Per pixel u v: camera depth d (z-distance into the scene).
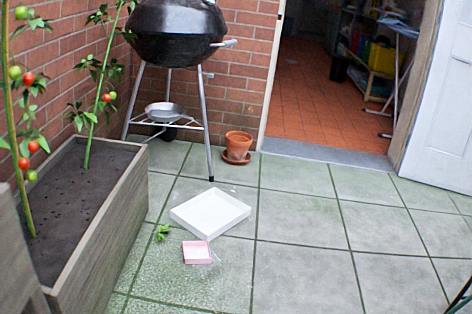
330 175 2.062
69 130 1.369
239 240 1.465
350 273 1.360
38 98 1.075
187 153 2.061
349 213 1.739
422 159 2.063
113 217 1.072
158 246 1.360
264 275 1.305
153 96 2.068
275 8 1.784
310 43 6.698
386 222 1.705
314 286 1.280
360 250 1.494
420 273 1.383
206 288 1.210
